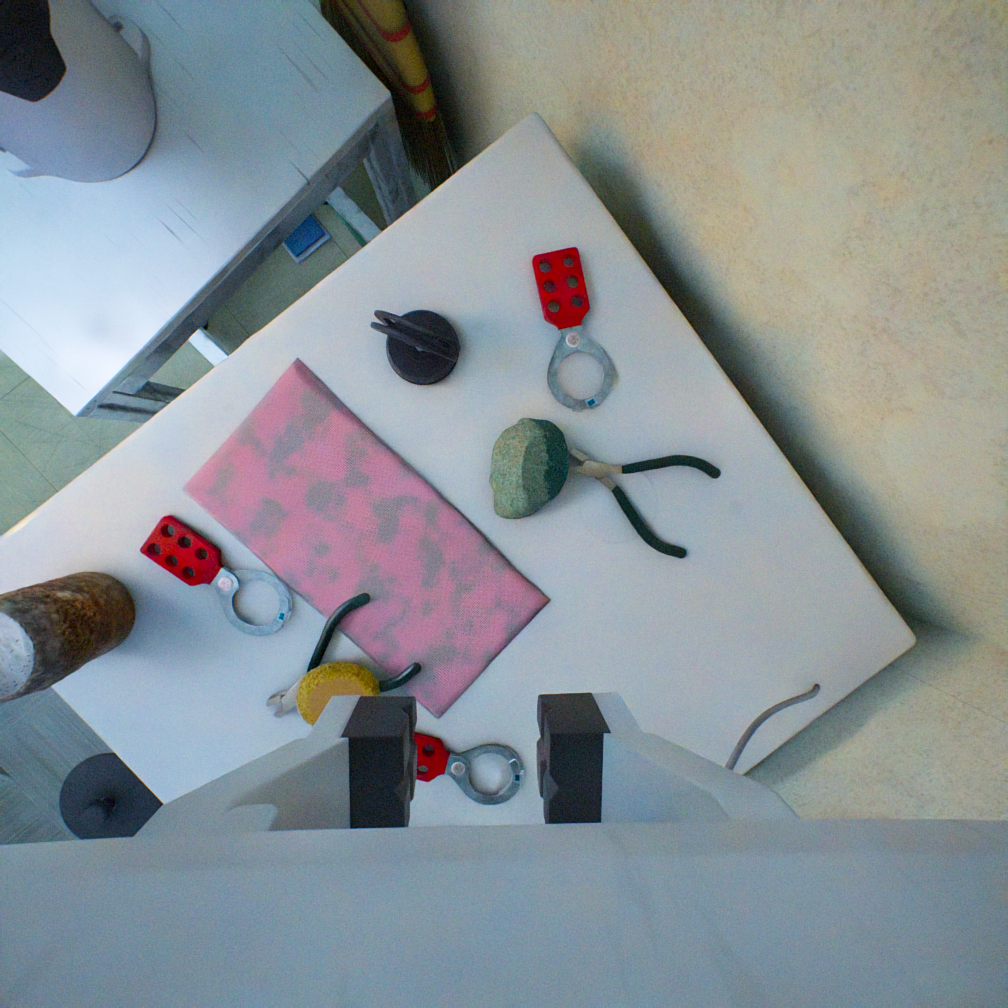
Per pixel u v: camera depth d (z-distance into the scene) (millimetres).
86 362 550
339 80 537
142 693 434
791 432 501
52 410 1277
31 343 546
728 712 460
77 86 462
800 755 493
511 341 423
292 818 70
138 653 431
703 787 66
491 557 434
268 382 417
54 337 546
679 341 429
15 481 1288
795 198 320
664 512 442
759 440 440
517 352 424
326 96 538
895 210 275
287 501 423
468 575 435
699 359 432
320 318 415
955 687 452
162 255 544
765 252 371
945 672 469
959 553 415
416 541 430
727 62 300
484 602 438
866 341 348
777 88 285
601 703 91
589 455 434
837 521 541
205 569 419
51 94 451
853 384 386
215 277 551
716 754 463
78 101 468
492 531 436
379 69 623
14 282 540
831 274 336
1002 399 296
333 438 420
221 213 543
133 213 539
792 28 260
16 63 417
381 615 436
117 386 571
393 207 728
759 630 455
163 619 430
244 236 546
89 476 417
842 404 411
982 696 431
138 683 434
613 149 440
